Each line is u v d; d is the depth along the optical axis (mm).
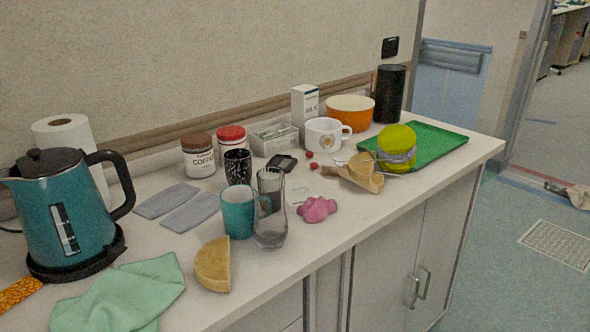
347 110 1274
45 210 668
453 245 1412
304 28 1301
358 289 1035
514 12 2446
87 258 730
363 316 1119
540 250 2107
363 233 854
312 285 868
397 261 1136
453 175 1066
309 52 1354
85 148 835
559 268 1985
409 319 1389
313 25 1322
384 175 1063
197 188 1009
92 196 725
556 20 4532
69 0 845
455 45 2799
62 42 864
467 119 2918
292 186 1017
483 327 1675
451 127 1359
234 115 1235
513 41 2504
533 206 2486
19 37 811
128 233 851
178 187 1015
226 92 1191
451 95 2955
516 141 3072
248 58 1199
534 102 4280
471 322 1699
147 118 1056
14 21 796
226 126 1136
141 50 982
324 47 1393
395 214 922
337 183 1028
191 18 1036
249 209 795
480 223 2335
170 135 1112
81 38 885
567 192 2536
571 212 2420
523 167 2951
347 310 1056
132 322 601
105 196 913
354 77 1550
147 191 1008
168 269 736
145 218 900
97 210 737
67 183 674
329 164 1126
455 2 2708
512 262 2030
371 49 1567
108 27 914
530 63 2490
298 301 862
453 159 1141
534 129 3604
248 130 1279
